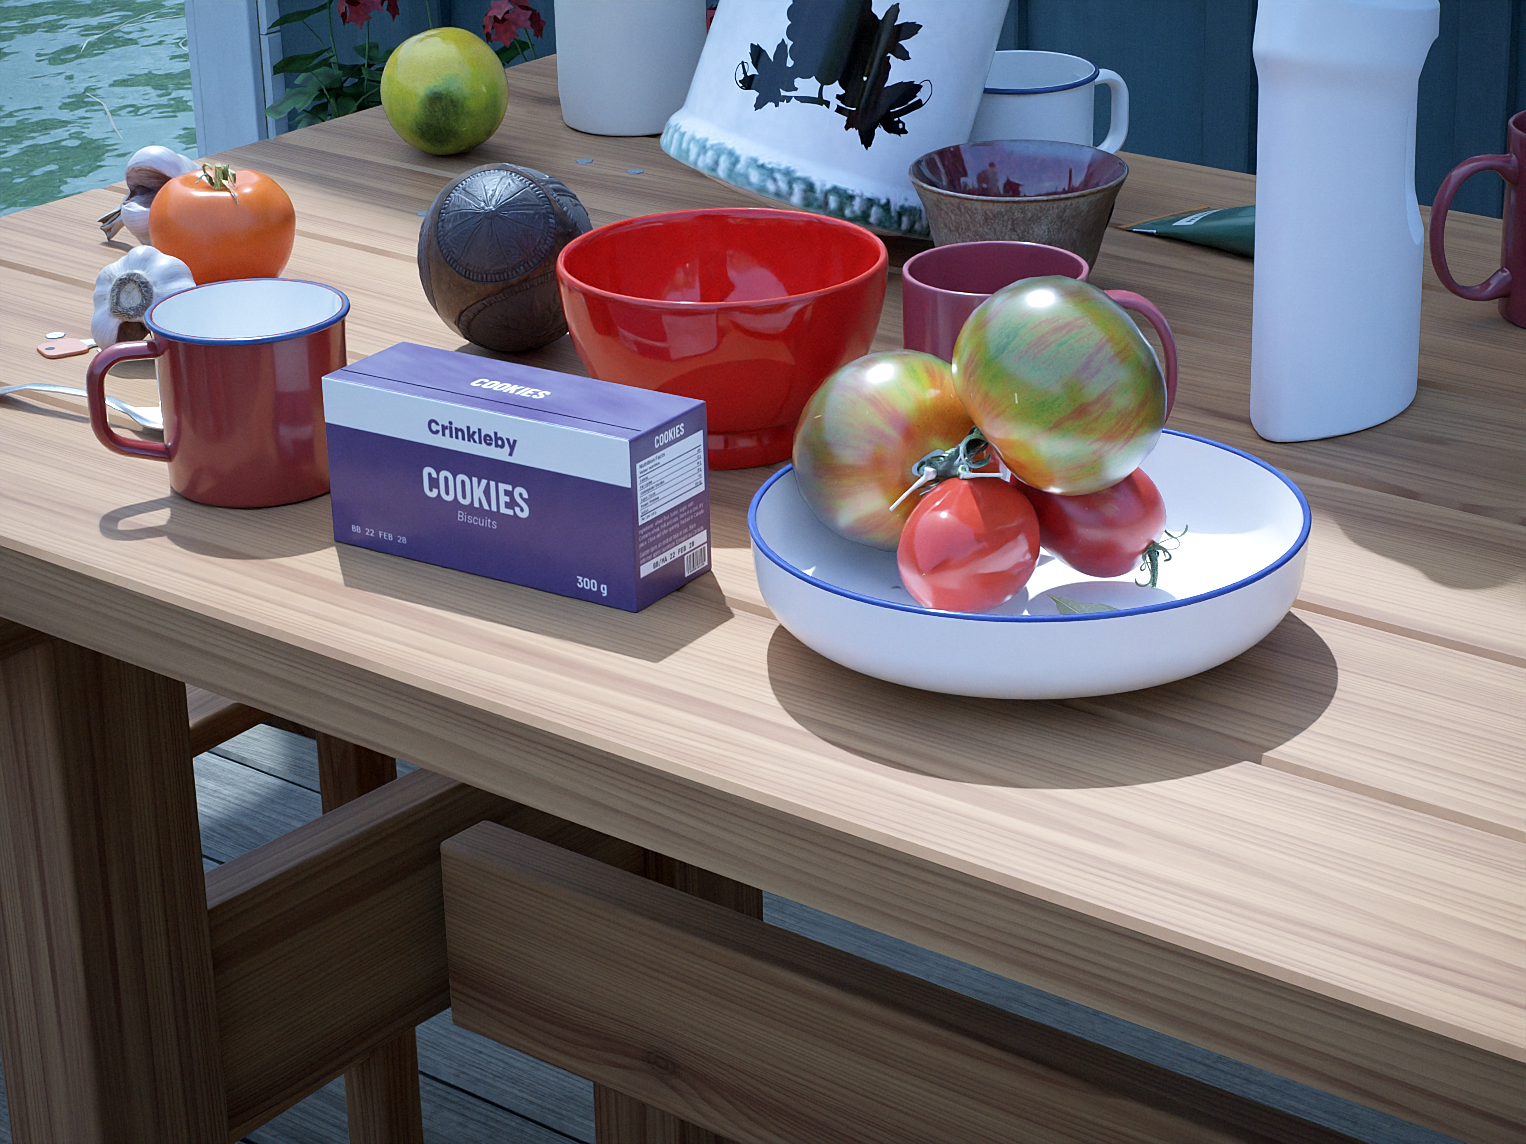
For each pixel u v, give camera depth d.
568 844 2.110
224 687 1.427
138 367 1.709
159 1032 1.844
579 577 1.412
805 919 2.771
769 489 1.387
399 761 3.067
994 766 1.260
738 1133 1.886
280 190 1.800
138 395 1.669
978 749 1.274
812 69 1.759
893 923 1.219
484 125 2.036
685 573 1.426
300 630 1.394
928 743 1.280
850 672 1.342
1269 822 1.212
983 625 1.257
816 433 1.370
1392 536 1.458
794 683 1.333
